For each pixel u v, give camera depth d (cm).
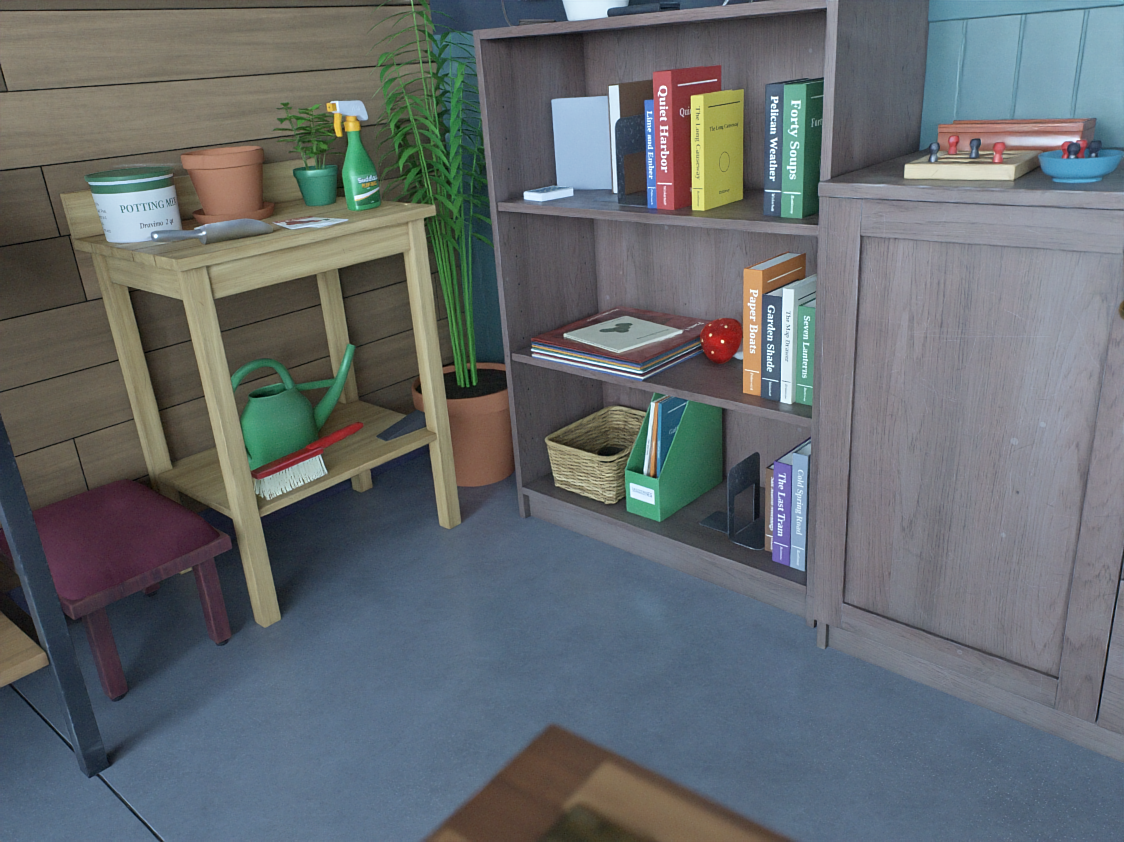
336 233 185.3
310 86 223.5
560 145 208.9
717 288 209.3
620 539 212.6
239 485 182.7
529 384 222.2
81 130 188.6
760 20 182.8
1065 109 154.7
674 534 200.6
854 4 143.6
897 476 151.3
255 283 177.7
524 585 202.2
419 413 222.8
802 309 167.0
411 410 266.8
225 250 168.9
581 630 185.2
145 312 205.0
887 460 151.6
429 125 212.4
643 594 195.7
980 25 159.1
